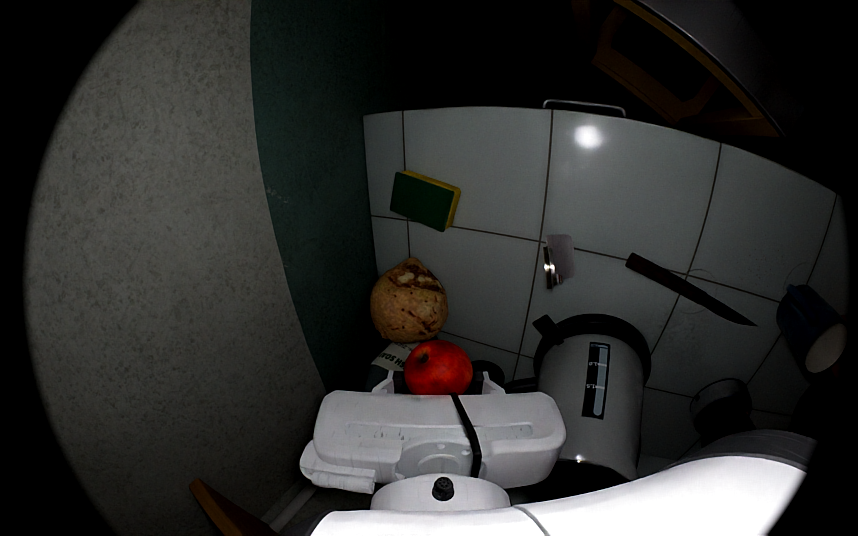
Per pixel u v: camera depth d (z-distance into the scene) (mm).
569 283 357
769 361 232
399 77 429
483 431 196
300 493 377
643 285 307
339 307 455
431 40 470
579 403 259
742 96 191
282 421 375
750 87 164
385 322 389
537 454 167
